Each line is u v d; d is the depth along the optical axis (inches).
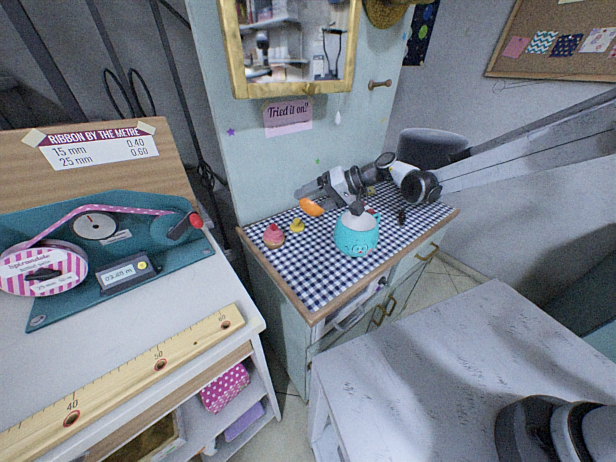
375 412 12.20
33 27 13.69
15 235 13.63
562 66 37.06
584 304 35.39
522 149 9.75
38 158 14.71
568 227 43.73
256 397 26.67
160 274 18.06
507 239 52.78
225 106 19.54
